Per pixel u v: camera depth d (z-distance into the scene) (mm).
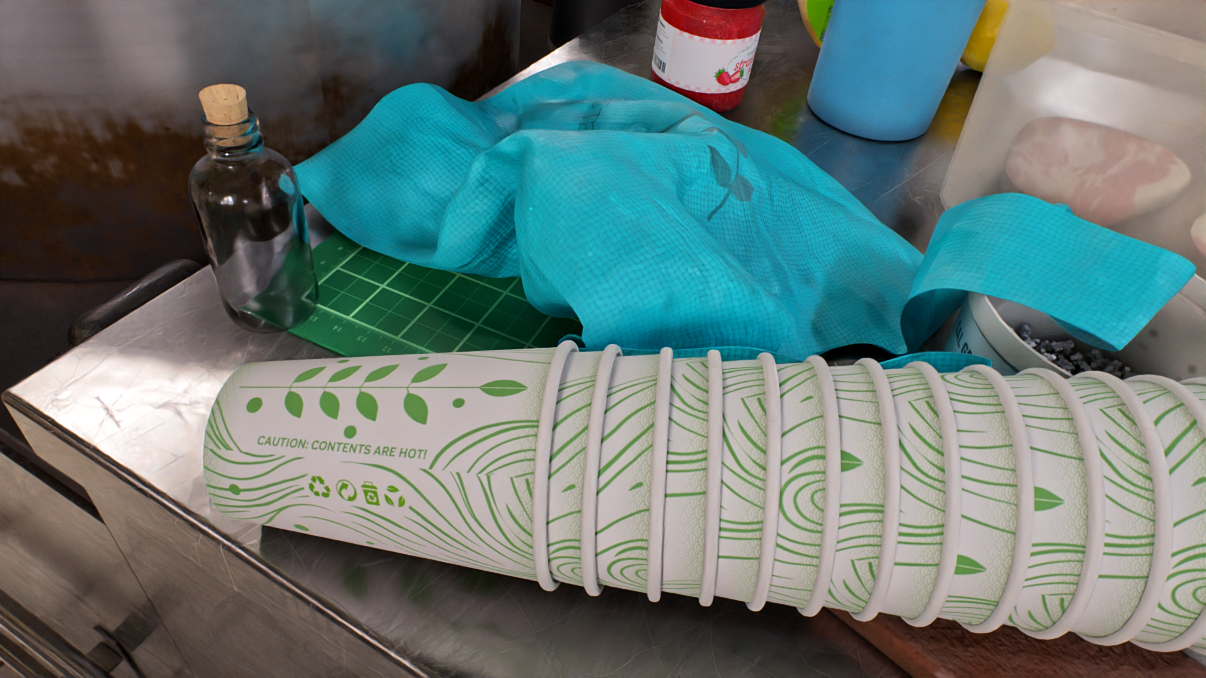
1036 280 301
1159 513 204
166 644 494
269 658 378
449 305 366
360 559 275
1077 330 291
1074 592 212
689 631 267
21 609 598
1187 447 211
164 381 322
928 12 462
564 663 255
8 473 436
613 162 310
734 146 371
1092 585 207
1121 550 207
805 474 217
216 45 413
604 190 296
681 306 291
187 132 435
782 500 217
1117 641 222
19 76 392
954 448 213
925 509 212
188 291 361
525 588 273
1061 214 320
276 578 268
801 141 513
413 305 364
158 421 308
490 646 257
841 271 402
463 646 256
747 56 506
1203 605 208
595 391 230
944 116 557
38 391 313
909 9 463
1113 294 291
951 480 210
